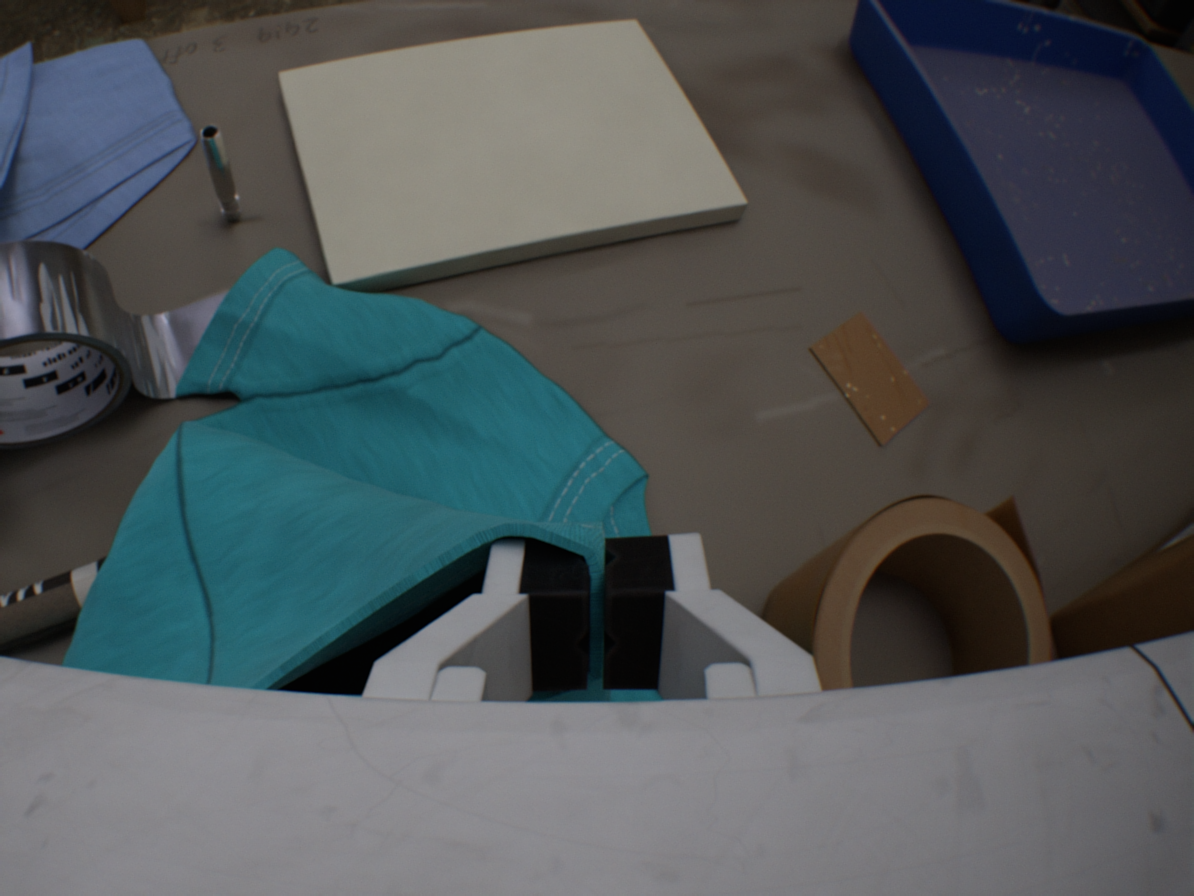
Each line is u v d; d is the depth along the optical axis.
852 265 0.322
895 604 0.264
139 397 0.302
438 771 0.073
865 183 0.340
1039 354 0.304
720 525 0.279
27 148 0.341
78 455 0.294
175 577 0.233
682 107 0.340
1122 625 0.211
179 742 0.080
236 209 0.326
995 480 0.282
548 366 0.304
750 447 0.290
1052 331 0.289
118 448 0.295
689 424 0.294
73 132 0.351
